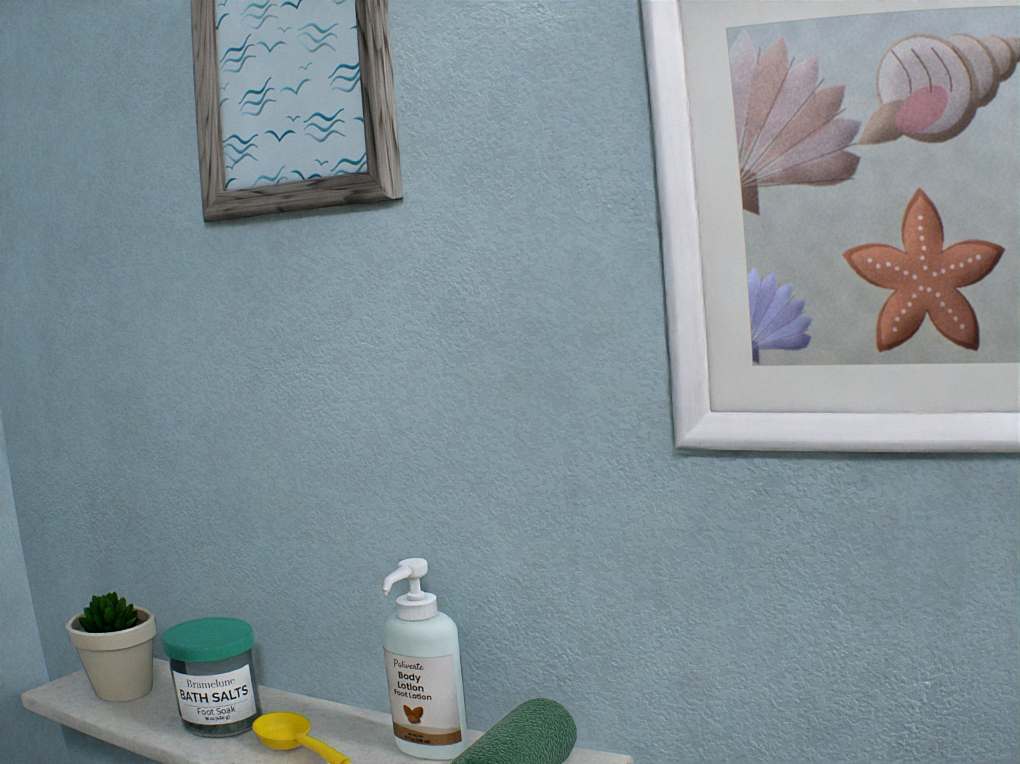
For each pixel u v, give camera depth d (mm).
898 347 713
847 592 758
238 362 1022
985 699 710
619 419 834
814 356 744
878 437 717
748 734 810
